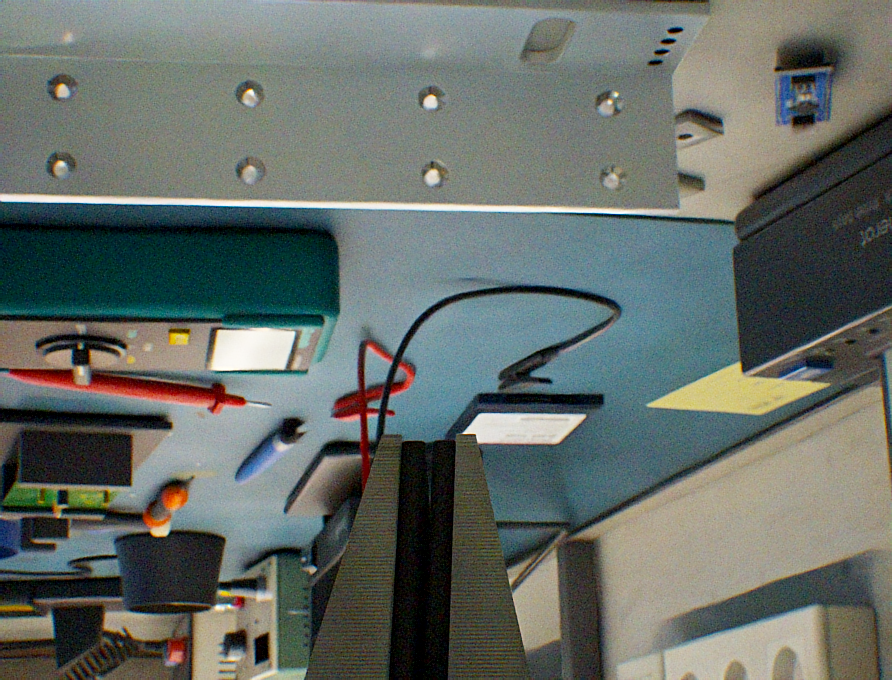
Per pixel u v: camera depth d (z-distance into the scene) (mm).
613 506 1369
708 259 812
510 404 1029
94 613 1632
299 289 746
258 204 584
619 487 1300
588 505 1362
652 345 945
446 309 872
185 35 571
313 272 749
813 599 1162
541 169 598
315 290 747
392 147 592
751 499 1251
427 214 745
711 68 621
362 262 801
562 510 1378
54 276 735
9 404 1019
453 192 591
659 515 1400
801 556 1179
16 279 731
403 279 826
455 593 149
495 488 1289
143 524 1317
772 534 1219
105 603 1621
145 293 738
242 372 814
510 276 827
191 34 571
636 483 1289
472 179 594
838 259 675
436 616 149
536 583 1658
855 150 670
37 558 1507
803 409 1091
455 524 154
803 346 693
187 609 1460
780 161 706
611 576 1487
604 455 1196
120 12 555
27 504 1113
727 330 923
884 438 1087
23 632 1966
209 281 743
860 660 1076
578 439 1149
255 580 1501
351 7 557
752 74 627
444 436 1129
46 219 736
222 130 585
